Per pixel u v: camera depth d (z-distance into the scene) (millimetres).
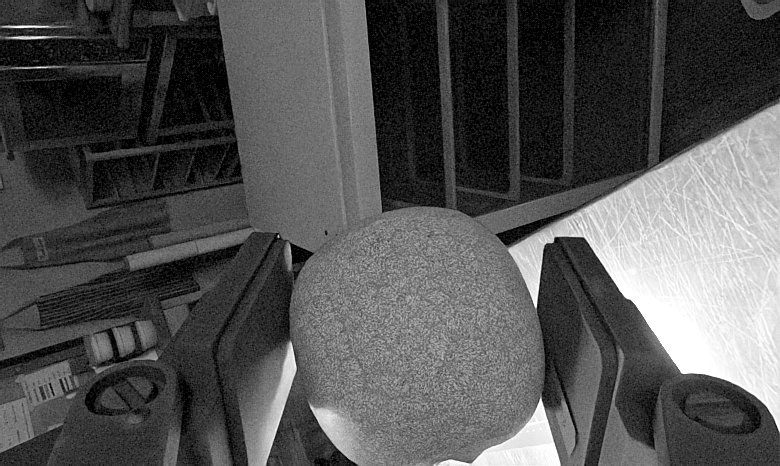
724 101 1131
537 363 93
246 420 81
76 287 2612
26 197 2677
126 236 2772
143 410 63
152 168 2695
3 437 2345
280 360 101
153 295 2233
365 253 94
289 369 108
